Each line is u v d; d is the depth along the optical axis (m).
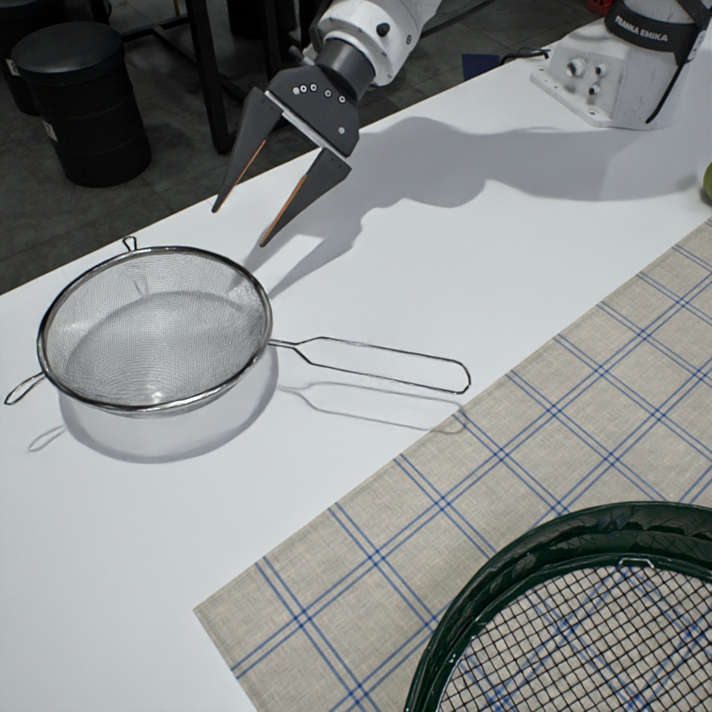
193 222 0.724
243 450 0.534
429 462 0.528
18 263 1.931
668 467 0.526
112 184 2.170
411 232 0.712
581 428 0.550
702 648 0.434
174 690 0.418
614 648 0.436
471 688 0.420
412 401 0.567
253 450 0.534
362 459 0.530
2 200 2.125
